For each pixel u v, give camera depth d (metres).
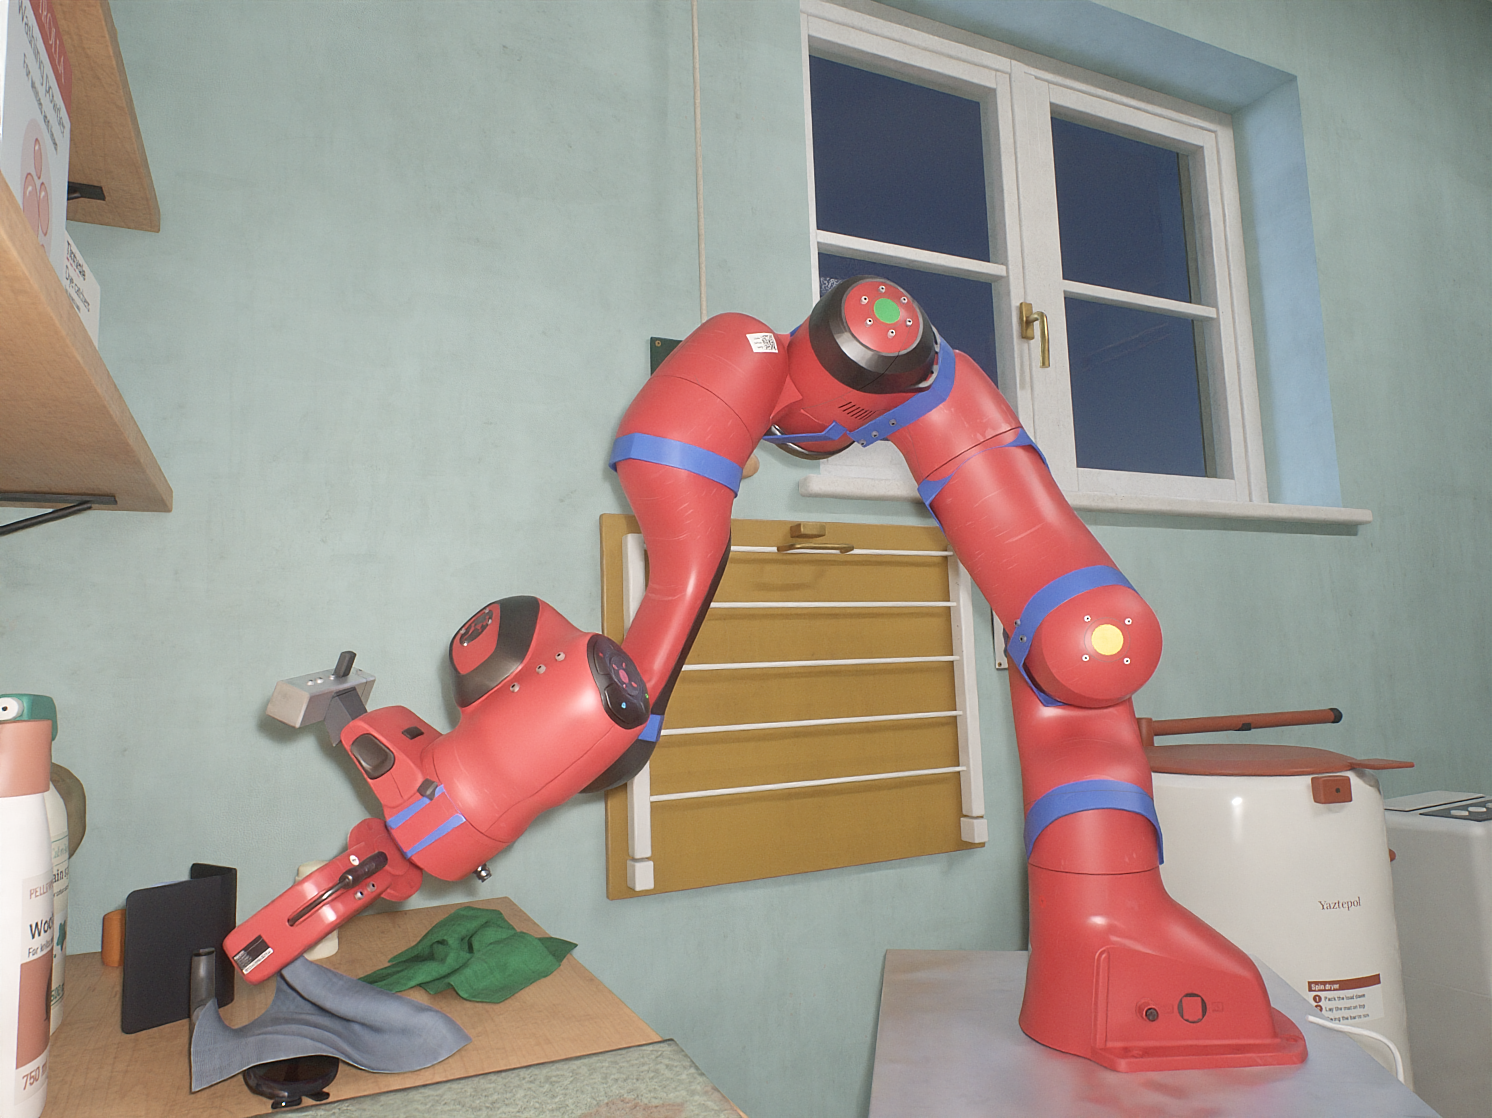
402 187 1.188
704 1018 1.232
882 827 1.359
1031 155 1.883
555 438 1.235
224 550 1.057
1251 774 1.202
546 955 0.850
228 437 1.072
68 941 0.958
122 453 0.768
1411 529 2.021
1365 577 1.934
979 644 1.493
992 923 1.443
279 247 1.118
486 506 1.187
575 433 1.248
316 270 1.133
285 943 0.579
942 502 0.879
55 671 0.978
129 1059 0.678
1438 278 2.177
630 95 1.340
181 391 1.057
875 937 1.354
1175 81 2.035
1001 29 1.847
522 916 1.041
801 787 1.311
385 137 1.186
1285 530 1.843
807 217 1.445
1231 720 1.597
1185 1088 0.717
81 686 0.987
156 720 1.011
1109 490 1.880
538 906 1.159
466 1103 0.578
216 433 1.067
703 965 1.240
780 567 1.336
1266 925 1.160
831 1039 1.306
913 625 1.422
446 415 1.179
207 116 1.101
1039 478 0.856
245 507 1.071
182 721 1.021
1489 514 2.156
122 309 1.041
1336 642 1.871
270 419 1.093
